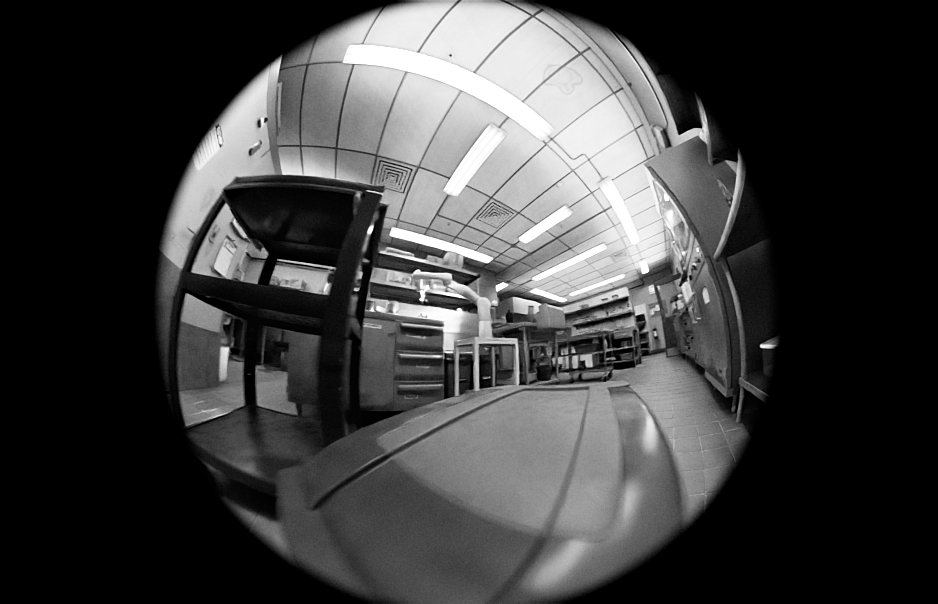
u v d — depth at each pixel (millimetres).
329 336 287
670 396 732
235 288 168
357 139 1258
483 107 1087
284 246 571
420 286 1675
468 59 509
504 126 1310
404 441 105
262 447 173
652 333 4182
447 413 158
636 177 1447
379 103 885
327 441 219
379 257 2028
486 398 206
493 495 55
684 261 735
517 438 106
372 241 627
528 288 6107
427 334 1353
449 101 1010
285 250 602
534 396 219
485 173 2021
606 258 3853
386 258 2077
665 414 546
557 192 2210
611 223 2605
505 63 528
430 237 3408
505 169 1934
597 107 742
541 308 1821
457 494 58
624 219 2322
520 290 6304
